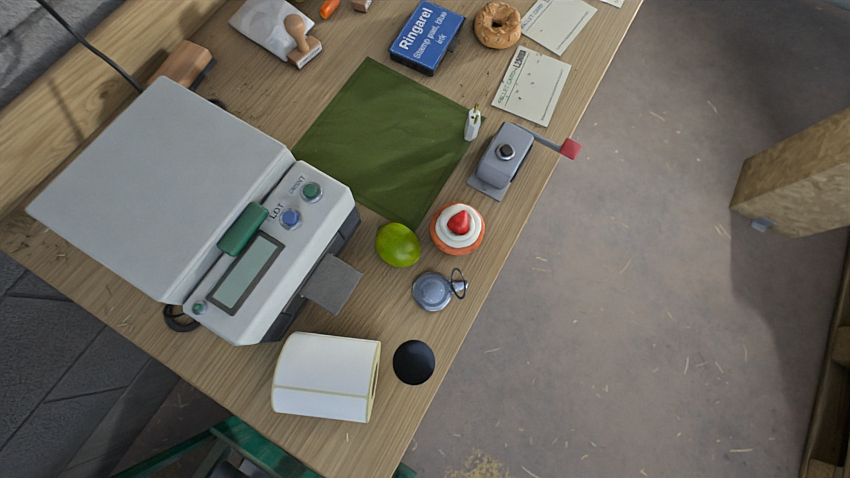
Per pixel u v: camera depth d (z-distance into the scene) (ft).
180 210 1.125
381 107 1.834
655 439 4.027
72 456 3.067
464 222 1.403
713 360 4.306
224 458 2.713
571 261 4.613
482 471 3.874
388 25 1.999
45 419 2.590
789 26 5.954
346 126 1.794
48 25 1.502
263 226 1.204
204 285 1.139
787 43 5.842
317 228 1.209
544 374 4.192
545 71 1.936
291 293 1.267
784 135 5.306
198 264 1.111
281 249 1.170
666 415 4.106
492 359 4.221
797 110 5.449
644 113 5.335
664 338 4.364
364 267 1.587
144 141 1.192
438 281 1.567
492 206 1.696
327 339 1.294
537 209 4.812
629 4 2.110
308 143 1.758
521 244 4.657
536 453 3.944
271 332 1.300
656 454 3.983
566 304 4.445
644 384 4.198
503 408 4.068
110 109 1.747
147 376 3.442
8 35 1.412
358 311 1.529
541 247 4.655
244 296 1.120
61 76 1.506
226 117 1.230
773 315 4.495
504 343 4.280
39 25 1.477
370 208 1.668
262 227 1.202
